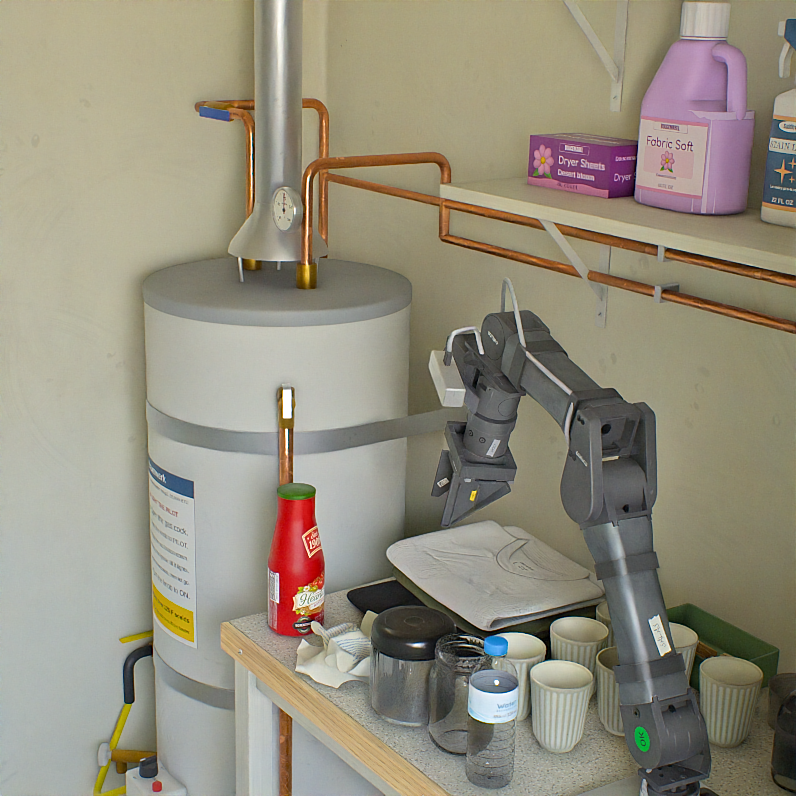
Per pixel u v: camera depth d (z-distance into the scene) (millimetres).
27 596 2567
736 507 1949
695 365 1973
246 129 2295
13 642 2574
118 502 2629
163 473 2257
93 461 2575
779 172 1685
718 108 1739
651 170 1810
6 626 2557
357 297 2167
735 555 1964
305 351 2113
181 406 2183
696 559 2029
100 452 2579
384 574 2330
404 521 2657
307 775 2334
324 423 2159
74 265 2454
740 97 1724
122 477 2621
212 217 2592
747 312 1835
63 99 2365
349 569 2258
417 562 1976
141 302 2550
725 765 1613
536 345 1562
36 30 2307
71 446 2541
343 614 1976
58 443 2524
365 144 2574
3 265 2377
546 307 2221
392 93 2479
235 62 2538
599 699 1671
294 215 2140
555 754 1626
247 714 1951
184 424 2184
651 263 2014
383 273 2356
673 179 1780
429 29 2362
